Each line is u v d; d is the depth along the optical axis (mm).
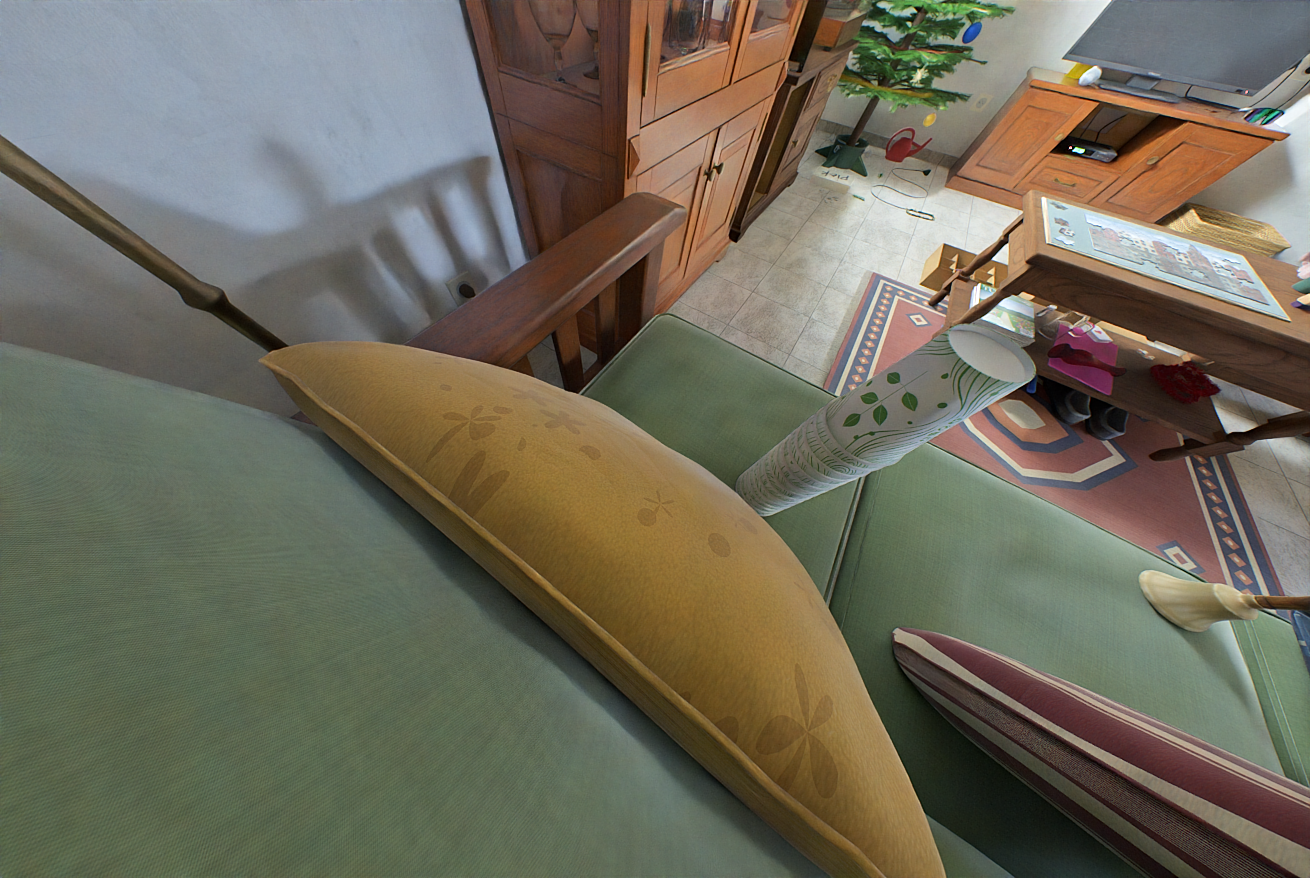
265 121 469
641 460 186
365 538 121
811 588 162
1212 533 970
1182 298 806
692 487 183
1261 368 832
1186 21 1510
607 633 118
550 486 143
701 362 608
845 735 106
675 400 563
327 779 53
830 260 1632
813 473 317
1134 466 1080
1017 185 2021
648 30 488
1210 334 839
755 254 1615
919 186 2183
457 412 159
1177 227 1788
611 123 576
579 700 106
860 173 2215
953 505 491
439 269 809
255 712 55
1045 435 1123
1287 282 884
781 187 1893
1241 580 900
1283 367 811
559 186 752
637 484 163
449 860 52
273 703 58
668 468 193
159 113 400
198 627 61
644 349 621
